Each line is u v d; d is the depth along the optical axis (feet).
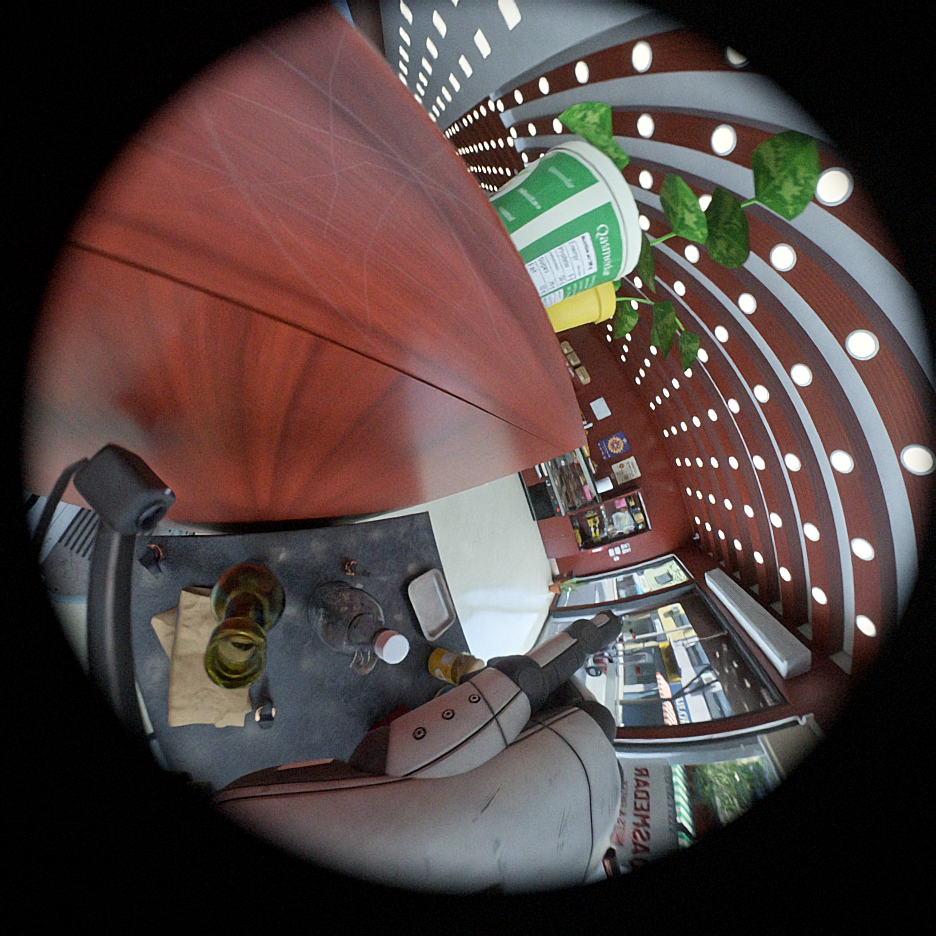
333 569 0.899
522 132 2.699
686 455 6.674
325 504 0.629
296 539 0.804
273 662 0.364
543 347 0.181
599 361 11.983
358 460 0.318
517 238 0.243
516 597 6.671
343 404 0.172
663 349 0.620
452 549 5.368
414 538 1.514
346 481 0.417
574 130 0.270
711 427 4.610
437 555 1.618
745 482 3.058
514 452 0.621
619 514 9.078
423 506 5.245
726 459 4.155
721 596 3.077
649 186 1.727
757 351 1.911
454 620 1.316
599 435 11.551
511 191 0.204
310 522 1.199
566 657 0.205
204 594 0.284
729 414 3.574
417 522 1.617
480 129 3.726
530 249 0.253
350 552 1.043
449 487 1.011
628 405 10.691
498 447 0.503
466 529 6.264
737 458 3.315
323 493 0.467
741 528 3.395
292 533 0.800
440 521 5.508
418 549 1.493
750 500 2.876
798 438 1.308
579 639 0.240
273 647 0.410
